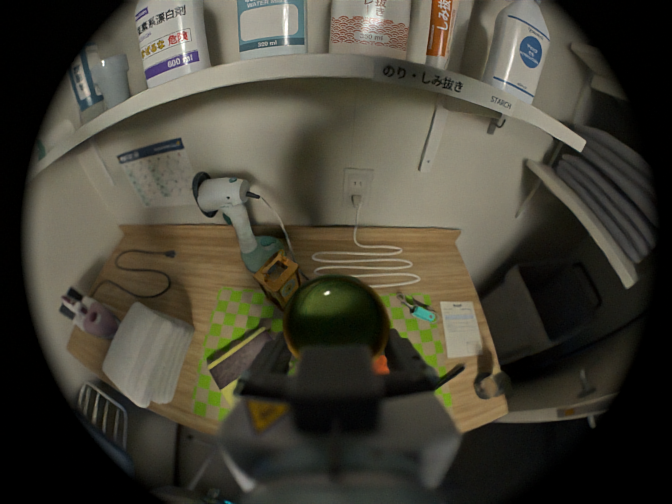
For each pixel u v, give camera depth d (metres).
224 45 0.226
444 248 0.591
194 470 0.474
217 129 0.353
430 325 0.422
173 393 0.261
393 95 0.319
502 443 0.604
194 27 0.120
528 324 0.563
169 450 0.468
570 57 0.153
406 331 0.414
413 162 0.429
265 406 0.062
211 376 0.313
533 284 0.878
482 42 0.211
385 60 0.117
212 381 0.306
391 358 0.140
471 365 0.348
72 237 0.309
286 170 0.445
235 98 0.309
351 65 0.123
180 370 0.303
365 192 0.488
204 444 0.606
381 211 0.544
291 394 0.051
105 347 0.274
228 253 0.541
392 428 0.051
